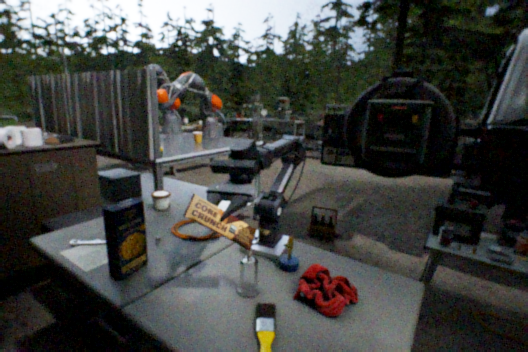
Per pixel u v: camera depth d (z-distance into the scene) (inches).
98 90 84.18
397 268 90.17
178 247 39.44
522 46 78.58
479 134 87.80
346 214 133.64
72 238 41.13
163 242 40.71
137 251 33.41
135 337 61.13
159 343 24.25
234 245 40.44
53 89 99.91
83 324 44.75
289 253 34.80
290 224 120.65
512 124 80.94
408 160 82.73
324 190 169.81
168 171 204.03
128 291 30.13
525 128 79.08
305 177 198.99
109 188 114.56
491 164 84.56
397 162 84.40
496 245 66.27
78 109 92.51
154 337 24.67
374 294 30.81
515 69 79.64
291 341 24.39
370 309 28.52
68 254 36.85
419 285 32.61
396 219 129.52
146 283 31.52
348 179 197.06
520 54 78.86
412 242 107.88
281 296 30.04
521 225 64.55
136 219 32.63
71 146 73.10
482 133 84.64
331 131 109.13
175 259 36.44
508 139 81.32
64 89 94.97
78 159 75.42
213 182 180.10
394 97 87.56
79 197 77.06
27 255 69.73
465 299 76.49
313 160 261.11
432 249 64.45
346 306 28.84
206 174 199.40
